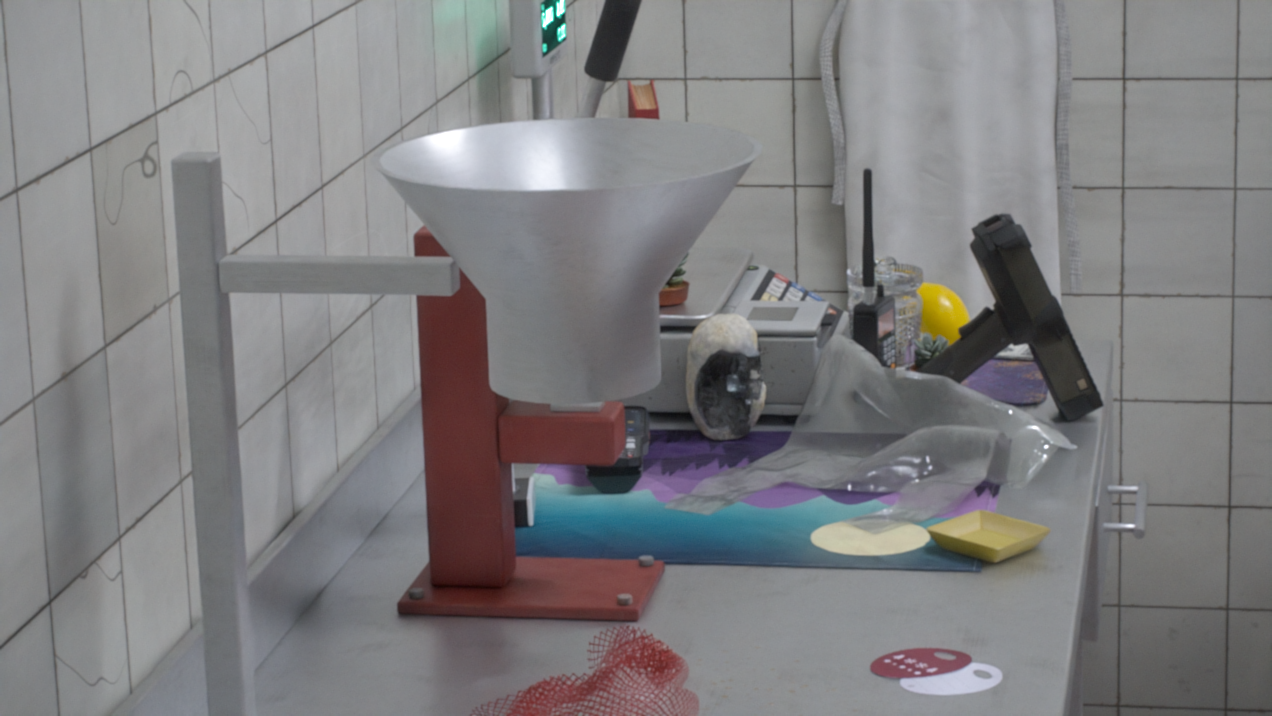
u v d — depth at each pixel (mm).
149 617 2478
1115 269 4343
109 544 2385
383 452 3104
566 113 4047
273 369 2796
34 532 2232
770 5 4335
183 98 2540
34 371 2227
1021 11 4225
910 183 4319
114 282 2386
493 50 3631
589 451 2800
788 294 3623
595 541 3015
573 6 4080
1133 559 4443
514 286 2202
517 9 3506
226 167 2653
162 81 2488
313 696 2633
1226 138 4271
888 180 4313
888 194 4318
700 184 2158
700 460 3270
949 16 4238
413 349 3287
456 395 2811
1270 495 4385
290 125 2836
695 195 2165
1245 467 4381
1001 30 4240
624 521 3074
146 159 2454
